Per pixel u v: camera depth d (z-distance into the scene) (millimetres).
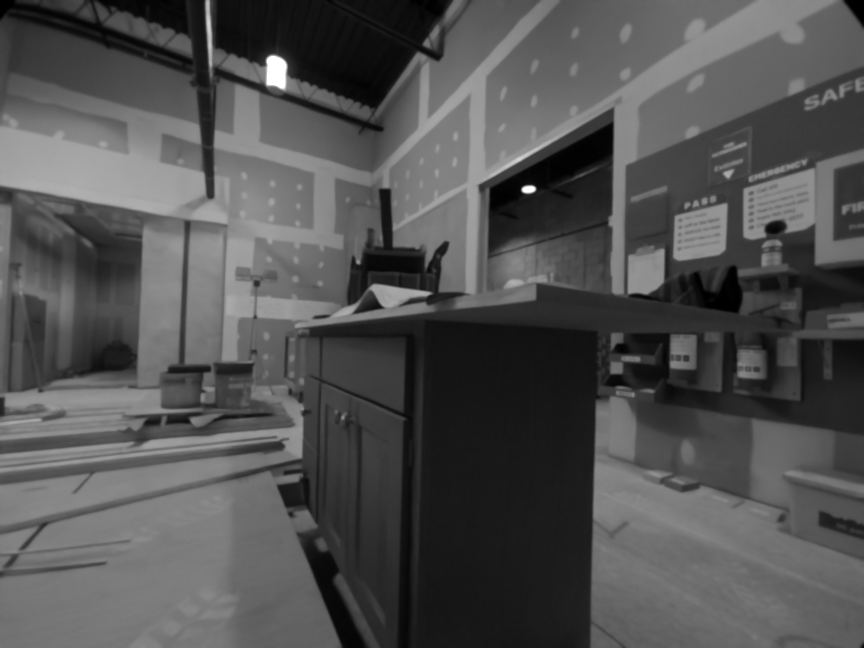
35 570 661
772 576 1181
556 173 8730
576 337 838
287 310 5699
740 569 1213
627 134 2377
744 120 1836
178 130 4950
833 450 1545
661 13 2220
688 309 455
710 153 1955
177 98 4946
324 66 5490
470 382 678
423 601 621
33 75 4220
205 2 2079
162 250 4904
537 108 3078
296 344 4049
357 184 6297
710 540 1390
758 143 1785
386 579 681
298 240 5785
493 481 707
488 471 701
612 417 2406
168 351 4935
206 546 751
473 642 682
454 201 4142
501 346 717
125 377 6029
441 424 644
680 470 2043
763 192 1760
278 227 5627
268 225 5551
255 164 5453
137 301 7762
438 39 4582
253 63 5436
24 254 4691
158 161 4835
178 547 745
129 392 4497
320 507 1113
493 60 3610
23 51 4166
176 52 4942
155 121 4819
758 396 1750
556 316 481
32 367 4543
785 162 1697
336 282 6109
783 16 1726
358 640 879
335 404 1003
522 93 3240
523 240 10020
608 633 924
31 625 533
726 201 1887
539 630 776
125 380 5641
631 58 2373
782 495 1676
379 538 721
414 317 582
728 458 1854
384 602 702
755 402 1759
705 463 1940
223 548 746
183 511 898
